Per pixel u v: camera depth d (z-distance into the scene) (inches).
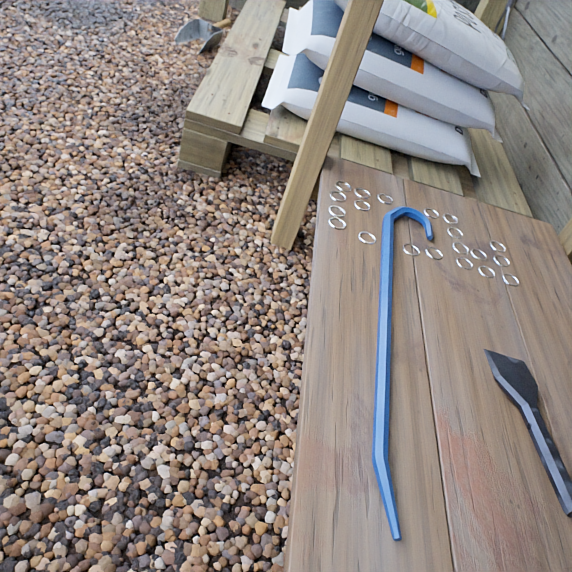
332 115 37.09
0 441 26.92
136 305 35.68
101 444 28.39
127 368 32.29
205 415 31.35
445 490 23.11
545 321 34.09
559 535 23.08
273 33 64.58
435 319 31.14
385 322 28.66
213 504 27.69
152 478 27.78
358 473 22.48
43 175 42.45
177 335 34.89
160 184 46.06
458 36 43.08
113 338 33.47
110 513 26.00
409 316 30.67
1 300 33.01
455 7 46.35
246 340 36.51
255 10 68.85
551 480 24.75
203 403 31.78
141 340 33.77
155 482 27.67
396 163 51.00
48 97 51.00
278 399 33.55
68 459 27.21
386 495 21.49
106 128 49.84
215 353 34.84
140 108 54.23
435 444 24.69
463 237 38.66
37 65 54.57
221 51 56.14
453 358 29.19
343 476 22.18
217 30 70.43
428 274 34.16
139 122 52.19
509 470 24.82
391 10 41.67
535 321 33.79
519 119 62.83
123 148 48.67
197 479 28.62
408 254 35.12
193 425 30.60
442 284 33.81
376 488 22.21
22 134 45.62
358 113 47.56
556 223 49.80
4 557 23.64
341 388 25.49
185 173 48.21
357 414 24.66
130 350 33.28
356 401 25.18
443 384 27.58
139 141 50.06
